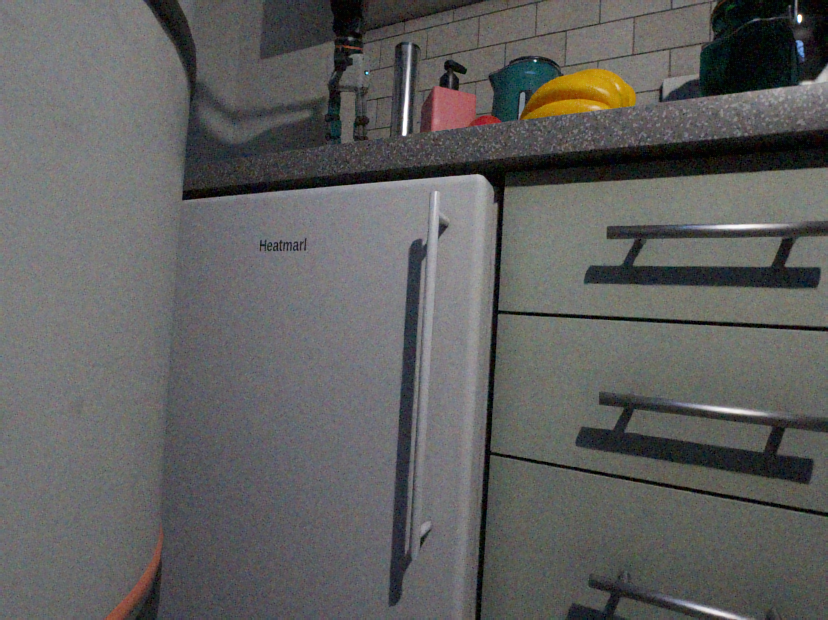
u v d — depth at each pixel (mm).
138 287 168
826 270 432
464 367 535
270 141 1555
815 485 427
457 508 530
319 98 1471
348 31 965
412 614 547
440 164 590
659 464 485
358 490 589
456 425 536
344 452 601
